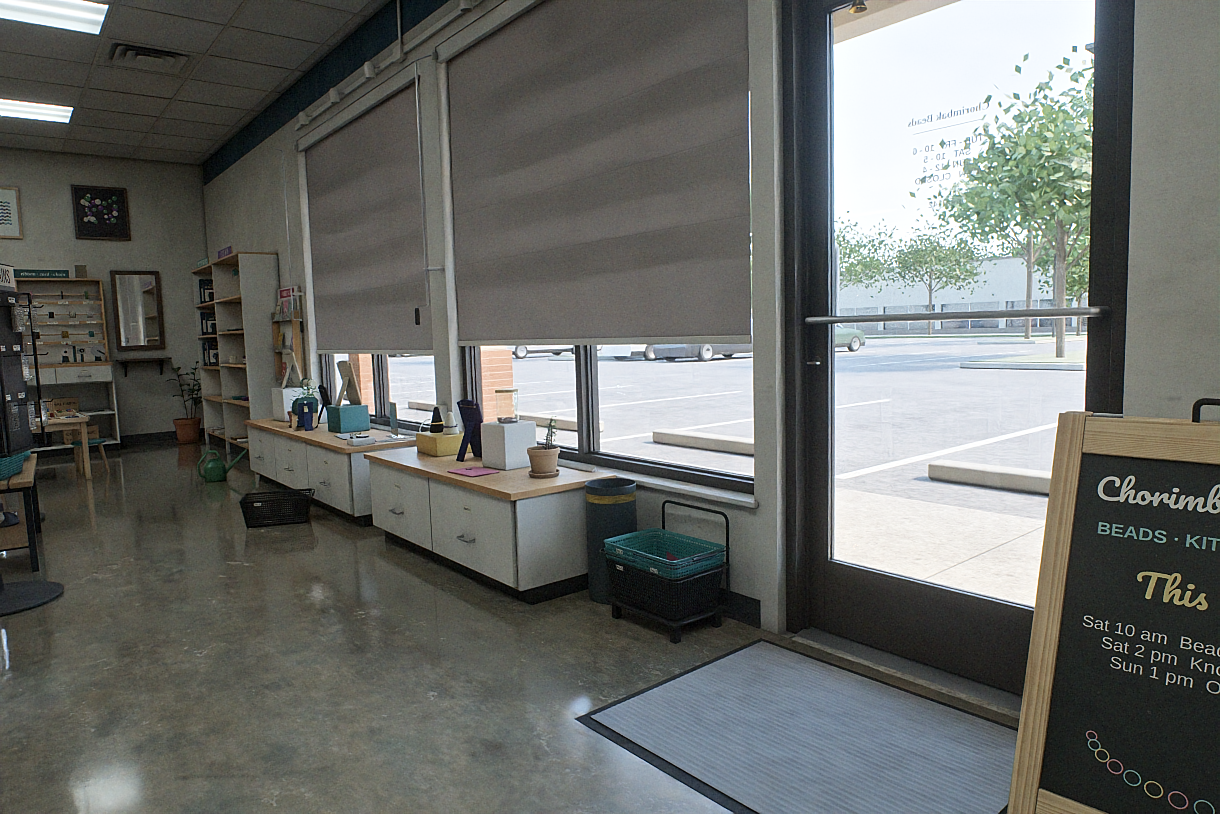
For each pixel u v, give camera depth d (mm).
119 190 8040
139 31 4815
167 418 8482
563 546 3080
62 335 7708
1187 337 1664
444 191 4243
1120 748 1320
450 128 4241
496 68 3794
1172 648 1291
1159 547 1330
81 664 2541
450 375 4341
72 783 1840
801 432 2589
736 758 1875
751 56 2516
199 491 5504
